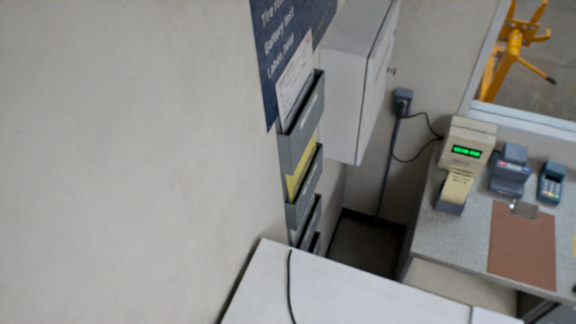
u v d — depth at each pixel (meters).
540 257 1.429
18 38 0.299
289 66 0.887
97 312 0.479
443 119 1.754
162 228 0.571
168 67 0.486
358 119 1.235
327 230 2.211
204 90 0.581
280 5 0.751
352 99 1.182
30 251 0.362
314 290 0.891
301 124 0.986
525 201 1.577
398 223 2.500
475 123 1.562
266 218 1.047
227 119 0.677
